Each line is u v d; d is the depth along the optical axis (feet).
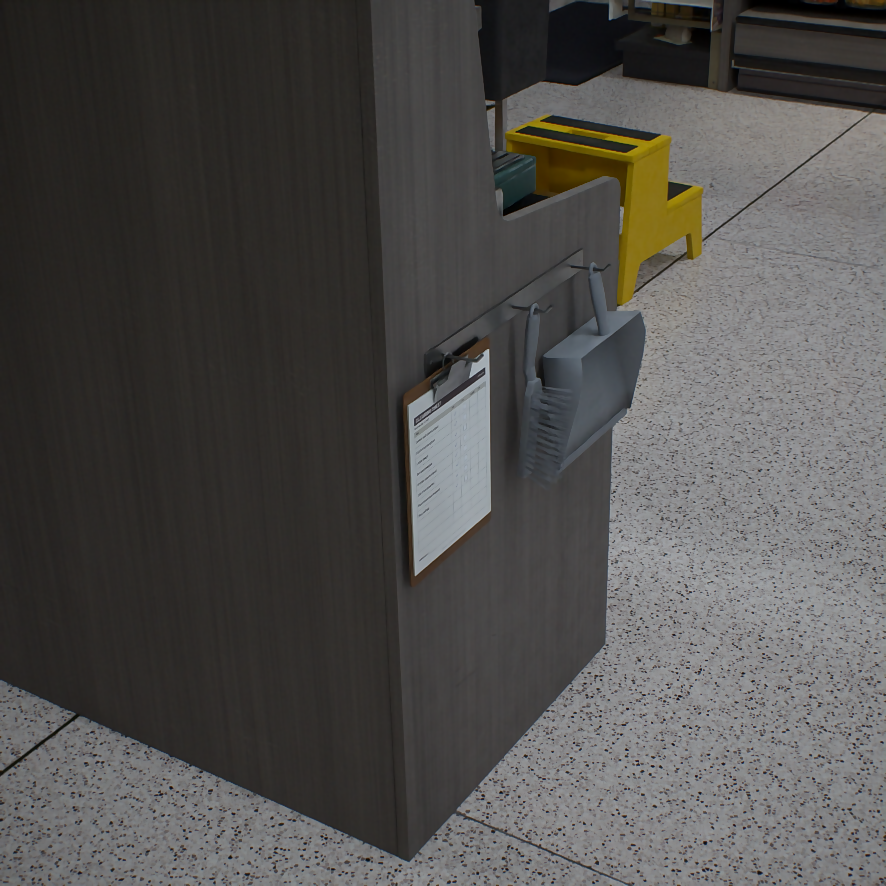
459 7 6.510
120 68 6.836
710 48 21.136
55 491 8.443
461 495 7.472
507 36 14.775
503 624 8.386
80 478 8.268
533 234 7.586
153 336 7.464
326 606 7.598
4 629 9.328
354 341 6.750
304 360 6.968
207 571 8.001
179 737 8.782
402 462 7.022
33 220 7.593
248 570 7.814
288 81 6.343
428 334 6.945
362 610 7.463
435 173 6.665
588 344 7.963
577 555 9.042
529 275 7.655
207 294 7.135
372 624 7.466
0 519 8.854
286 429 7.223
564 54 23.235
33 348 8.020
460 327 7.182
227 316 7.123
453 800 8.380
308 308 6.819
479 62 6.756
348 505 7.208
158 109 6.813
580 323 8.303
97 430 8.013
